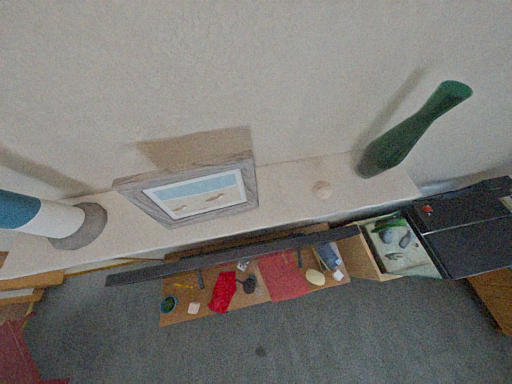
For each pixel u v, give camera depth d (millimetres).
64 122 200
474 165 705
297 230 1232
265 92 216
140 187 204
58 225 257
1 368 1144
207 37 154
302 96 232
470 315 1429
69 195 336
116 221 317
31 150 226
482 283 1385
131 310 1471
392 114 304
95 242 299
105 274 1606
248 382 1255
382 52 198
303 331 1391
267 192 343
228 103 220
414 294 1504
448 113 335
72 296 1524
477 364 1288
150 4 130
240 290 1058
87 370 1295
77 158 254
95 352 1344
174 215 284
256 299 1035
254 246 582
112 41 144
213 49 164
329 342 1357
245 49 169
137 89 183
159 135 245
